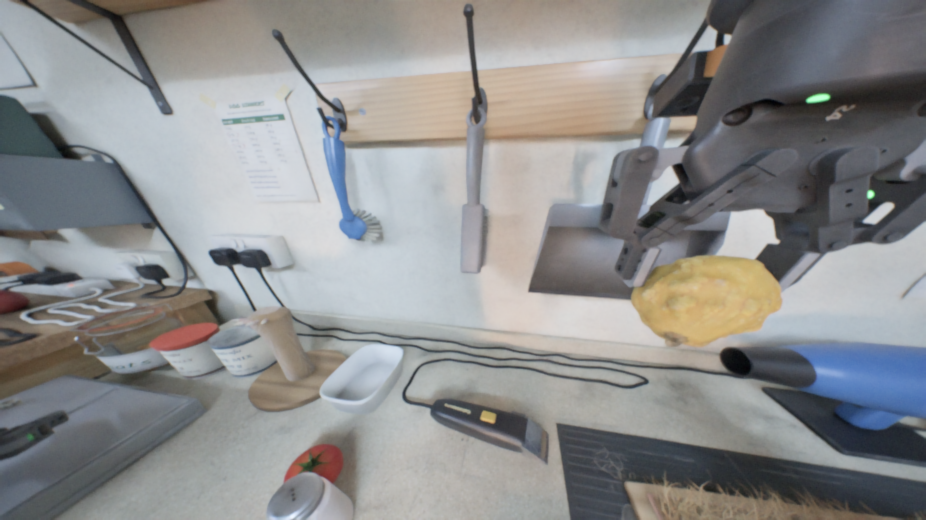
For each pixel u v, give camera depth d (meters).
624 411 0.375
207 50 0.356
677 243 0.348
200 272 0.614
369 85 0.325
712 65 0.136
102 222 0.477
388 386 0.393
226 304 0.662
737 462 0.302
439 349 0.521
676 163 0.115
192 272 0.614
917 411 0.268
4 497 0.235
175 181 0.485
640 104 0.286
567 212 0.309
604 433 0.337
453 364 0.476
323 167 0.415
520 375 0.448
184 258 0.598
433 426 0.349
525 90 0.298
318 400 0.391
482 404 0.386
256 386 0.401
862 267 0.346
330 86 0.334
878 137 0.094
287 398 0.378
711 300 0.123
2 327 0.429
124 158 0.480
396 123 0.343
